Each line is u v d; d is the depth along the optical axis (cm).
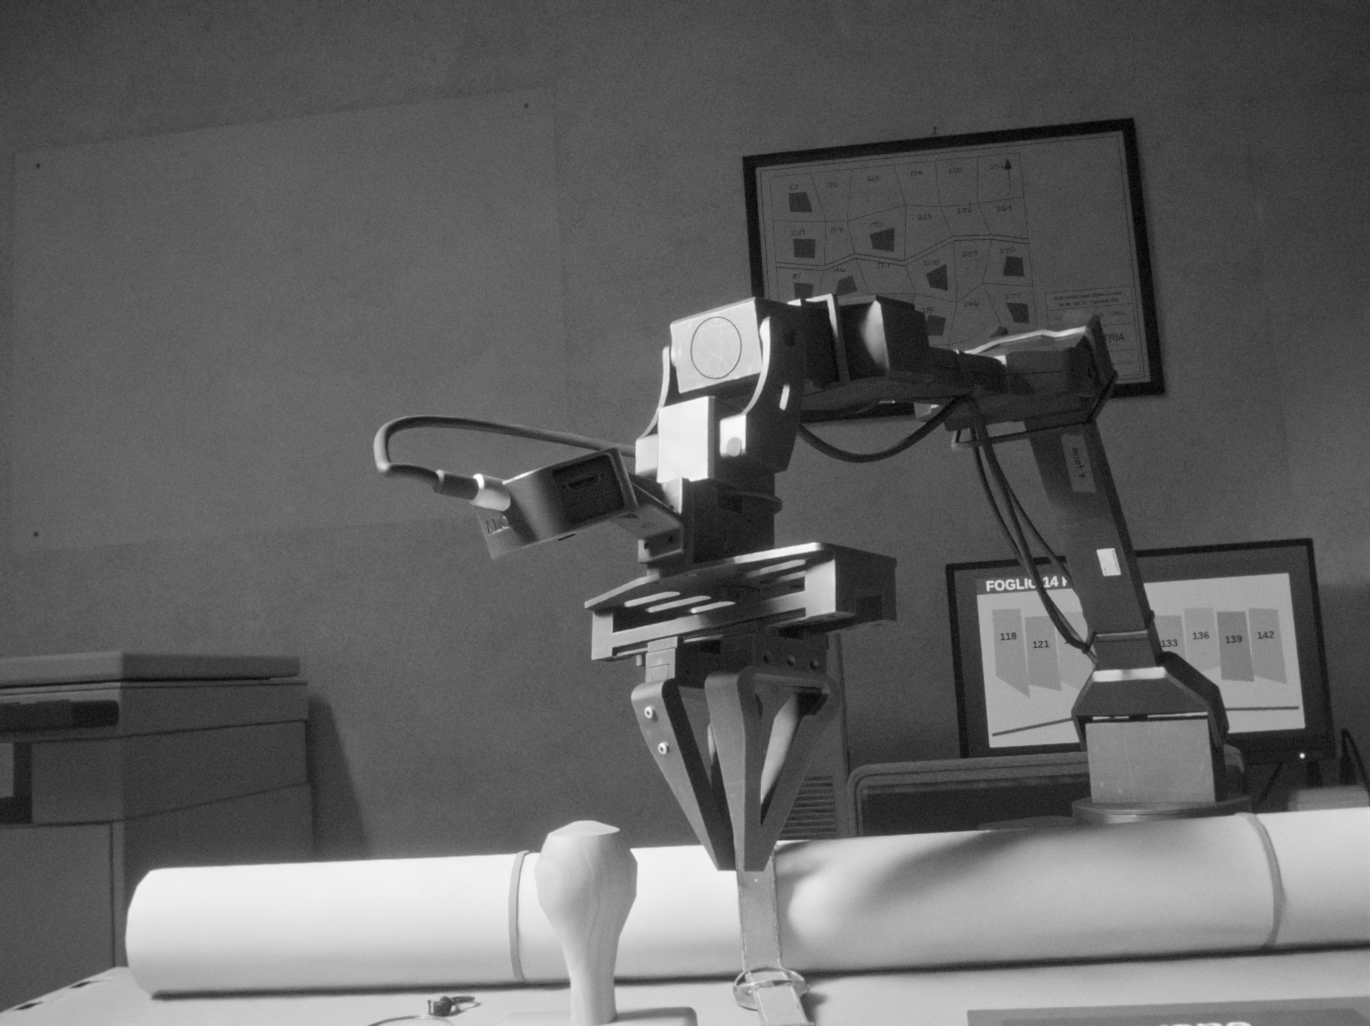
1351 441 223.5
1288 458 224.5
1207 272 229.7
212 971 54.4
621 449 57.8
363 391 245.8
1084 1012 39.2
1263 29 233.2
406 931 53.4
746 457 51.5
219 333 250.6
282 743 222.8
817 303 58.5
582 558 237.2
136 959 54.6
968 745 195.4
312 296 249.1
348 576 242.1
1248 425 225.9
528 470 240.3
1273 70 232.2
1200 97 233.2
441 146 249.4
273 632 242.6
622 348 240.7
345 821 237.1
